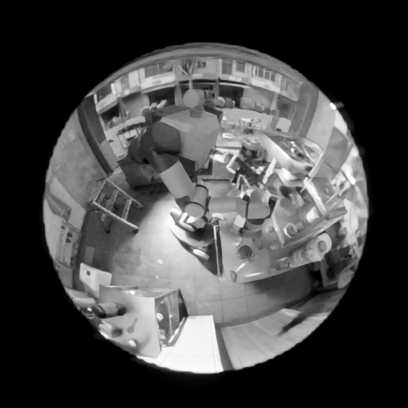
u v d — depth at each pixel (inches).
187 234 51.39
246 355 10.38
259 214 14.88
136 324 14.15
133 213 65.51
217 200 16.98
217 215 56.01
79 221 55.31
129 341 9.18
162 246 54.29
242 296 40.44
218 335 25.50
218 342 20.46
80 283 32.67
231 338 22.02
